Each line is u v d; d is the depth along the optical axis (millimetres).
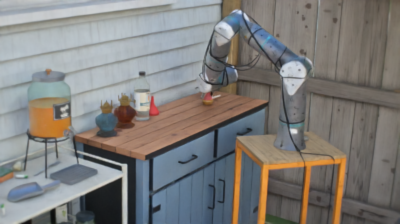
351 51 3586
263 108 3689
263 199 2809
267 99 3977
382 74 3519
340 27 3591
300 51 3771
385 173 3630
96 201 3004
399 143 3540
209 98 3549
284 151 2895
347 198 3793
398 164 3571
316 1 3639
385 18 3427
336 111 3724
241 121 3442
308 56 3748
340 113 3712
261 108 3633
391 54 3454
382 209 3651
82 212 2670
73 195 2387
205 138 3145
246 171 3612
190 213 3159
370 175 3698
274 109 3963
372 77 3547
